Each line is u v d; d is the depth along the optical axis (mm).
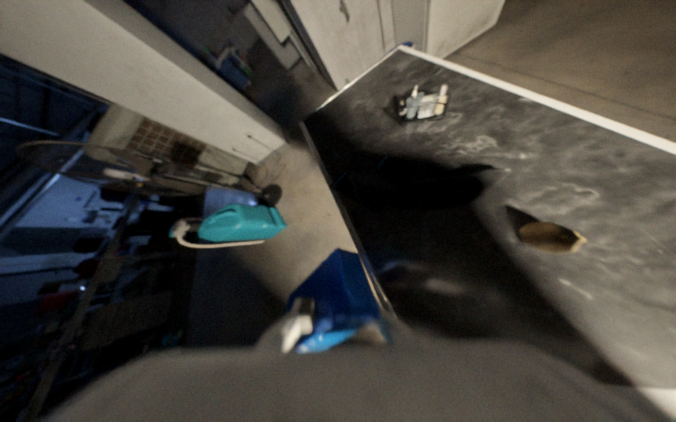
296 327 94
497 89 237
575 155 173
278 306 1366
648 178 145
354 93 419
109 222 6021
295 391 51
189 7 5007
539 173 183
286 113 2569
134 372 57
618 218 146
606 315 134
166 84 1207
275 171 2146
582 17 898
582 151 171
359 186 275
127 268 3049
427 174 240
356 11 1204
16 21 815
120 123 1393
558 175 175
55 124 7106
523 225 176
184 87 1252
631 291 131
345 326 83
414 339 75
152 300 2276
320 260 1293
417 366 58
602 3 871
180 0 4855
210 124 1595
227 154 2159
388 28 1348
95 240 2688
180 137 1746
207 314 1887
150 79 1157
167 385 53
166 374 56
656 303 124
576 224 157
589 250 149
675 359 114
